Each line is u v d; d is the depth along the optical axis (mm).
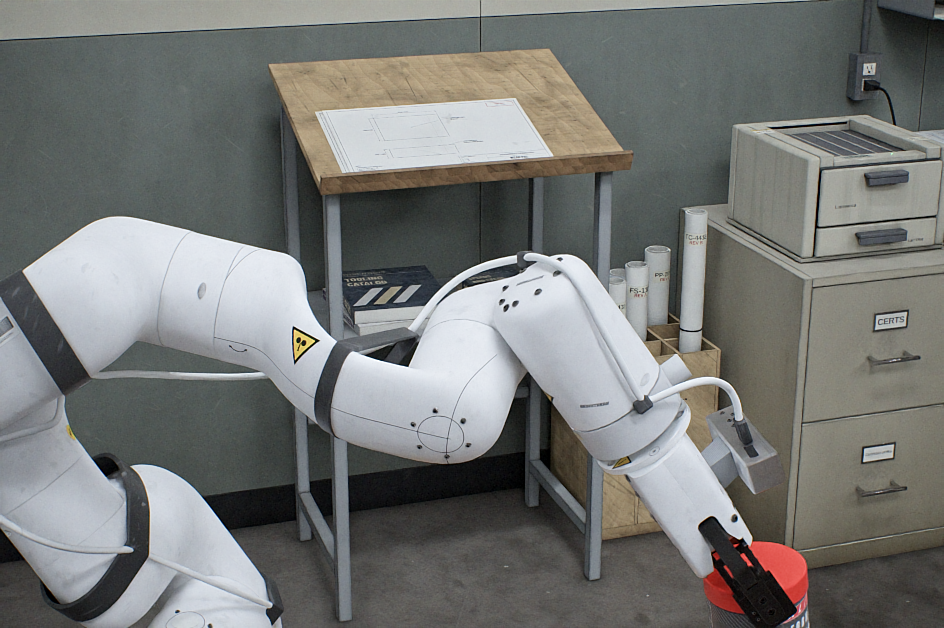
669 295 4011
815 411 3496
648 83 3803
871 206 3466
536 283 1030
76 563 1160
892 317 3480
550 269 1035
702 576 1082
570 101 3404
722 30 3822
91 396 3602
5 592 3526
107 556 1166
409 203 3703
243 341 1070
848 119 3779
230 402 3717
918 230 3527
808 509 3577
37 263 1031
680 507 1059
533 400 3842
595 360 1026
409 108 3303
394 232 3714
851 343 3469
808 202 3421
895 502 3653
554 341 1018
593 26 3711
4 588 3543
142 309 1050
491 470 4001
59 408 1090
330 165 3089
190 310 1069
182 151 3490
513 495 4001
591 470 3487
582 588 3545
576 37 3705
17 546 1173
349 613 3401
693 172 3920
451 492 3984
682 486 1056
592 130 3309
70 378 1029
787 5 3857
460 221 3759
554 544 3747
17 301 1016
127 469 1235
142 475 1255
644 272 3715
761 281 3558
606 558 3680
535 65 3526
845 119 3776
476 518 3878
